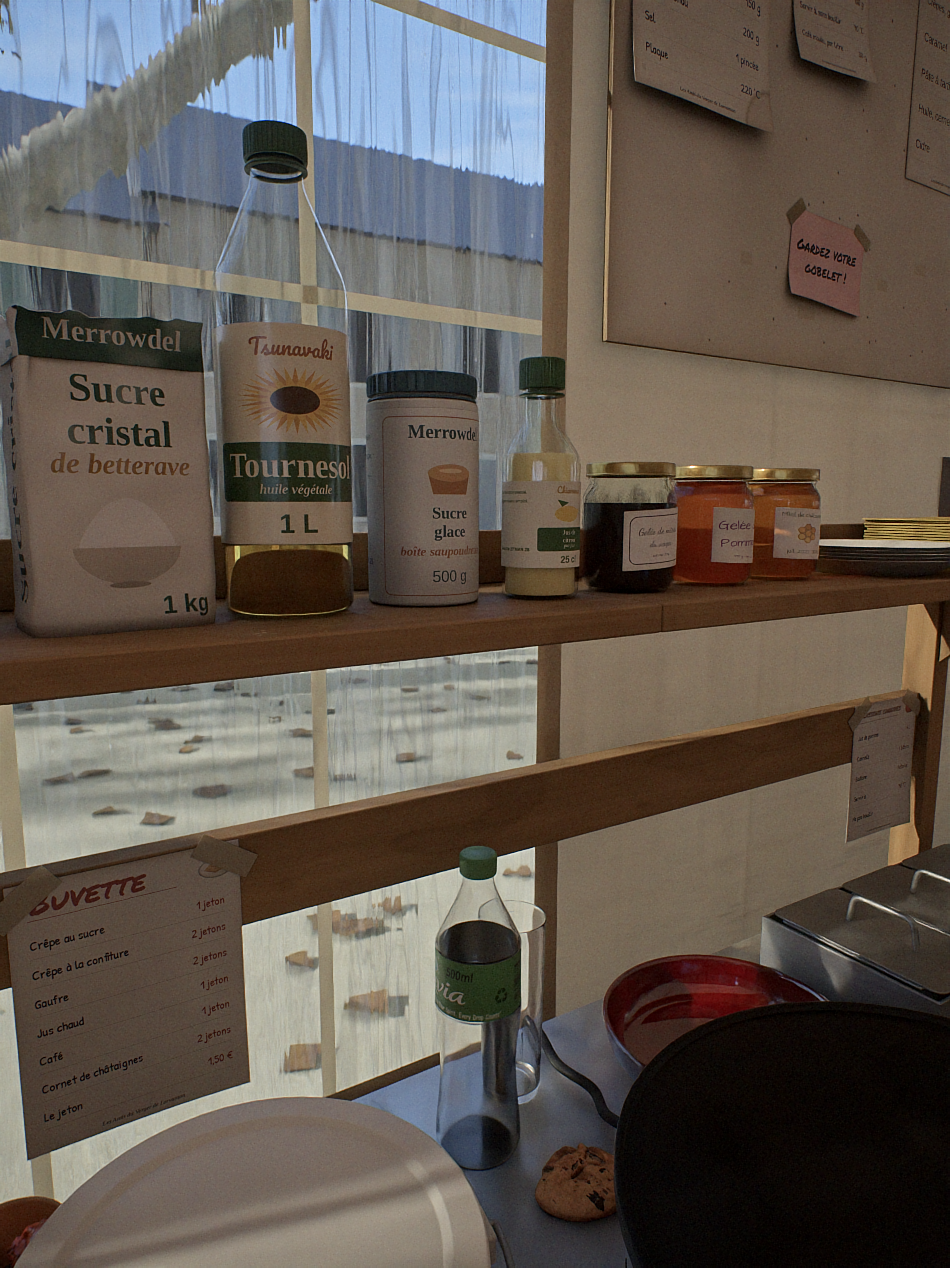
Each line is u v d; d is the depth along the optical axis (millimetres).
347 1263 362
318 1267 360
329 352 480
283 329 464
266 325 462
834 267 1091
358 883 669
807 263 1062
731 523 681
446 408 536
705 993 862
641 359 973
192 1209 389
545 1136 686
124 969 577
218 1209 389
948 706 1416
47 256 634
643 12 874
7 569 523
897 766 1071
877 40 1081
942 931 848
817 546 754
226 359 473
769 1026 585
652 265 928
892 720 1051
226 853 605
